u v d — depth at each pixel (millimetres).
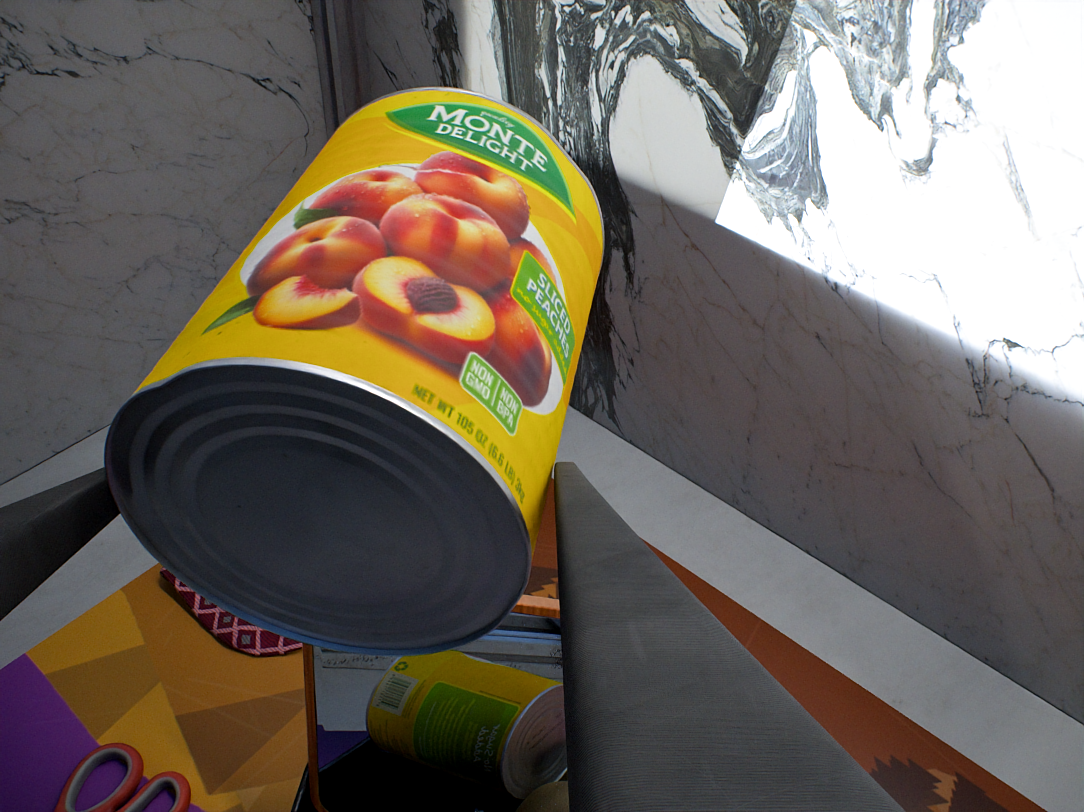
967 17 441
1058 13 416
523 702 441
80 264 670
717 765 74
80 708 579
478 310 158
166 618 629
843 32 484
